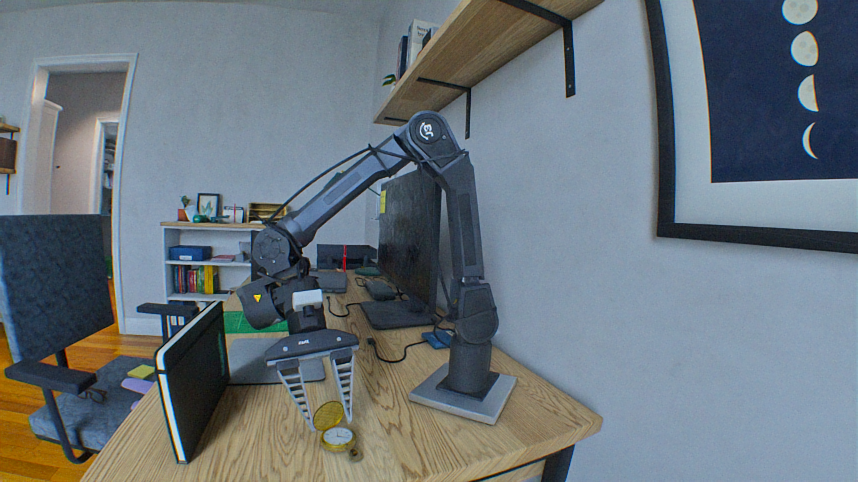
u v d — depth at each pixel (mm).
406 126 431
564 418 421
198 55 2033
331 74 2445
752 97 256
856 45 143
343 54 2465
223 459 286
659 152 371
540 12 517
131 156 1905
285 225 431
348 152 2545
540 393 499
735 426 260
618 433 419
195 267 2133
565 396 485
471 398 460
